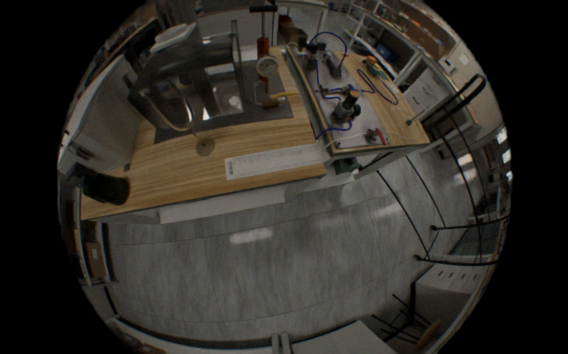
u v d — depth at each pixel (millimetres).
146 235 906
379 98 454
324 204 1136
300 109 413
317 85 420
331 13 3134
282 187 954
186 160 334
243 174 338
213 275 902
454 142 1192
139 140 335
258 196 904
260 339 779
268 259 980
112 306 506
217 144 354
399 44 1431
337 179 968
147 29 809
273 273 954
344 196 1173
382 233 1112
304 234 1055
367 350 468
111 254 766
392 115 436
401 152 565
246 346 742
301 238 1045
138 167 312
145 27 732
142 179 305
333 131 370
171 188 310
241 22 620
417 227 1160
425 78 1018
